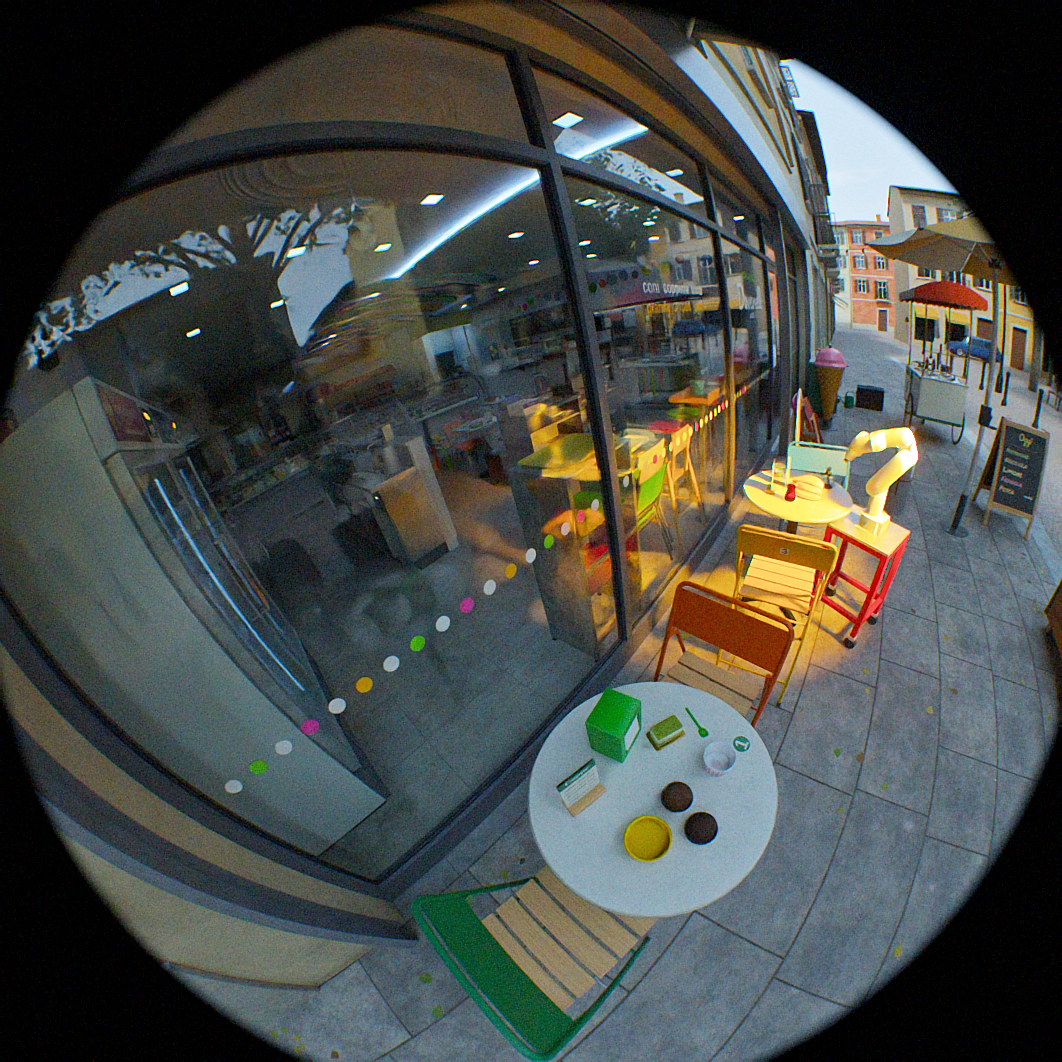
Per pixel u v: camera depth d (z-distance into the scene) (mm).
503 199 2530
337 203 1698
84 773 262
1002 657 956
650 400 5805
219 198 976
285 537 5153
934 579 1586
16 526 307
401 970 780
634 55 527
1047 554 1141
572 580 1683
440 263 3981
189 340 2641
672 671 1253
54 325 733
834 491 1487
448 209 2473
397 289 4623
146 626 637
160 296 1493
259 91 440
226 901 381
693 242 5177
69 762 238
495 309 9573
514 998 371
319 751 1112
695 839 553
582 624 1832
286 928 487
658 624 2063
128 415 635
